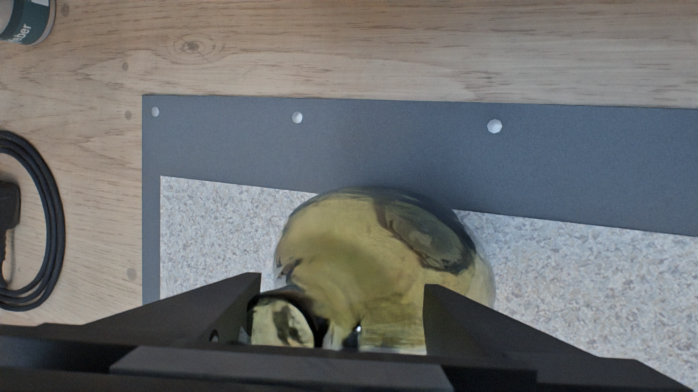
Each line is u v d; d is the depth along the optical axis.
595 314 0.244
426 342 0.144
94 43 0.380
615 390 0.067
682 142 0.222
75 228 0.410
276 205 0.317
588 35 0.238
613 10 0.232
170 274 0.362
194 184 0.344
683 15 0.220
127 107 0.371
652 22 0.226
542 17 0.245
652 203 0.229
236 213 0.331
